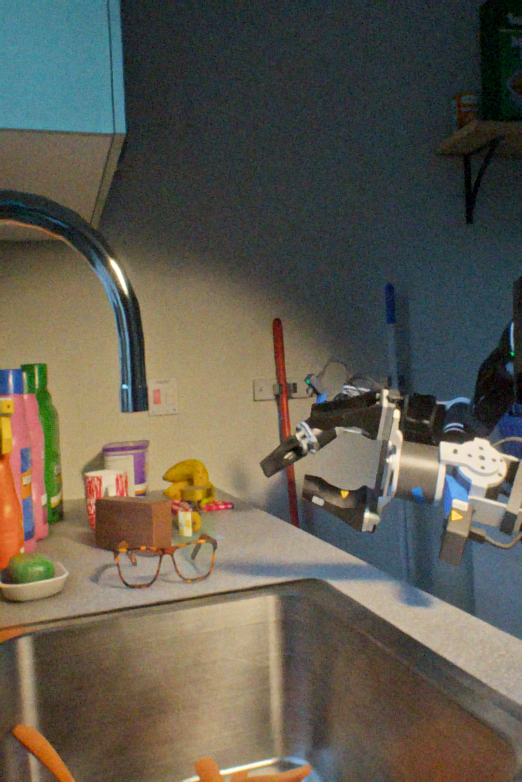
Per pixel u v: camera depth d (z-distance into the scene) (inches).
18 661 30.50
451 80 86.51
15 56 41.21
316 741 32.89
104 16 42.85
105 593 36.66
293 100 79.88
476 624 28.61
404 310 84.31
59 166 48.44
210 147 76.78
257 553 43.25
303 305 80.18
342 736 30.06
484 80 85.95
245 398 77.94
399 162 84.17
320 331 80.83
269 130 78.95
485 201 88.01
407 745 24.74
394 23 84.03
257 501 78.34
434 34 85.77
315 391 52.97
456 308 86.61
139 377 23.11
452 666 24.21
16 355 70.35
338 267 81.58
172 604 33.62
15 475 45.83
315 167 80.71
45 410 58.14
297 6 80.08
